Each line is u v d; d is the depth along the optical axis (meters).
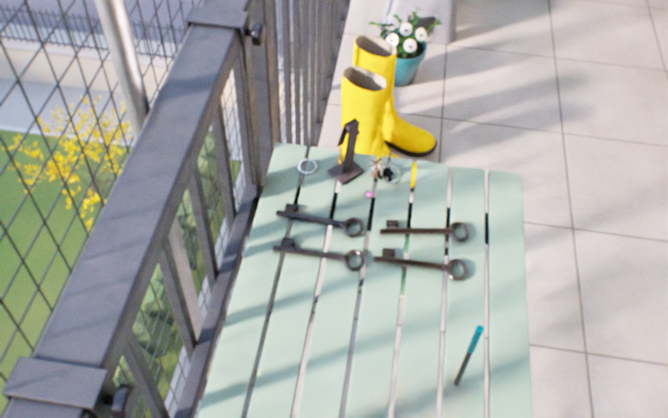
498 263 0.919
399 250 0.928
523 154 2.108
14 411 0.474
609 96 2.300
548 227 1.923
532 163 2.084
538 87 2.319
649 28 2.562
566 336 1.698
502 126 2.188
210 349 0.846
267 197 0.982
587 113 2.241
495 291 0.890
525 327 0.856
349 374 1.614
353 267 0.899
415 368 0.815
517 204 0.988
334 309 0.864
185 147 0.645
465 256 0.925
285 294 0.877
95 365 0.498
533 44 2.476
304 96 1.646
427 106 2.240
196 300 0.998
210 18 0.771
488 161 2.084
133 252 0.564
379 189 0.999
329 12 1.950
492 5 2.630
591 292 1.785
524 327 0.856
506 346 0.838
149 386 0.686
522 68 2.384
